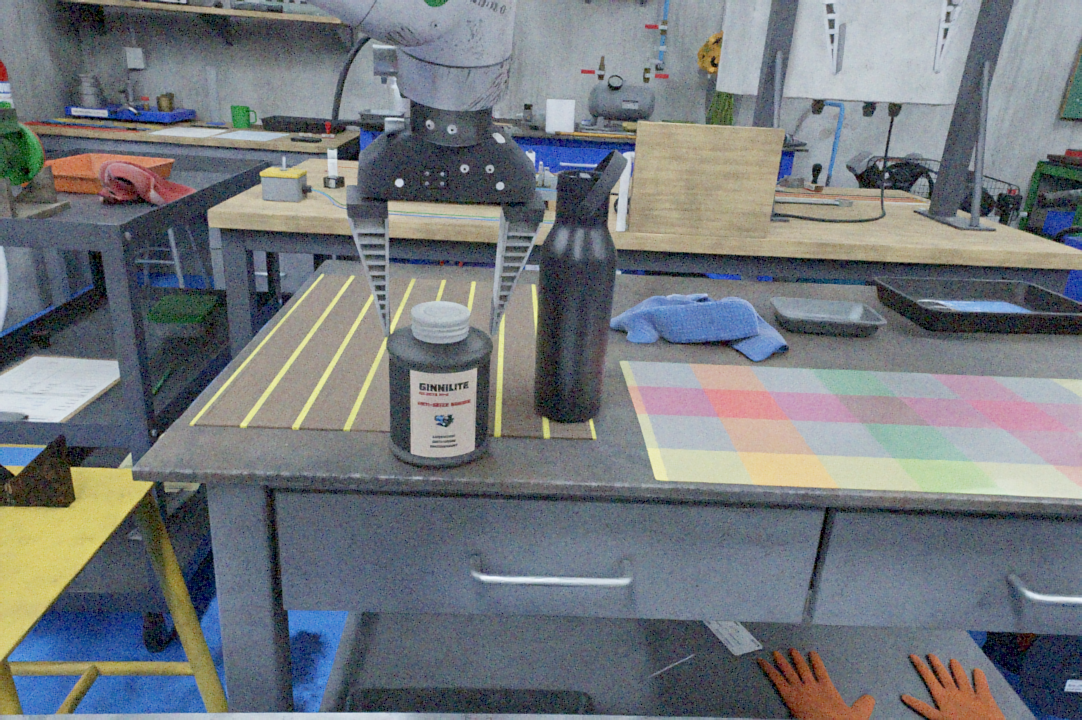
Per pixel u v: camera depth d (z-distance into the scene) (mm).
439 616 1388
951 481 696
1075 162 3683
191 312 1824
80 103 3350
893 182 3453
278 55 3621
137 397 1307
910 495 670
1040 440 788
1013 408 861
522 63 3665
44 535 1015
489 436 724
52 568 955
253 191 1482
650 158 1296
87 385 1553
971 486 690
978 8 1538
